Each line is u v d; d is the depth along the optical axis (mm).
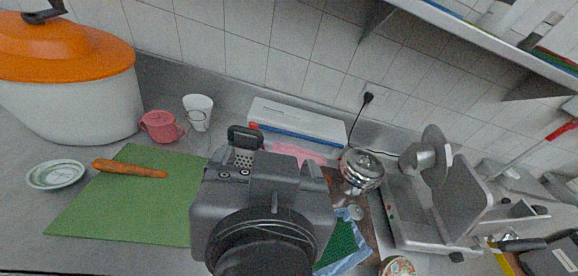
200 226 115
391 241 695
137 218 484
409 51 708
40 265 390
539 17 637
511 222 512
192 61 725
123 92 543
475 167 1189
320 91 817
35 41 416
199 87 783
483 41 463
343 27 651
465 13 627
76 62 457
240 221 104
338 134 803
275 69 749
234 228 104
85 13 616
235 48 694
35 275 379
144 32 656
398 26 651
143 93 772
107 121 548
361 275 582
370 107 876
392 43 688
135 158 580
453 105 873
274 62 730
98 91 487
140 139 639
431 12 421
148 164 581
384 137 986
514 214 578
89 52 485
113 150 587
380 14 547
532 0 477
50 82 416
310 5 608
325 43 686
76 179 486
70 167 511
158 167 585
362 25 648
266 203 127
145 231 472
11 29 409
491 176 1049
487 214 601
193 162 633
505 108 887
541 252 2003
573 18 640
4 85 404
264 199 125
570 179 1259
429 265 681
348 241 550
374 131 957
